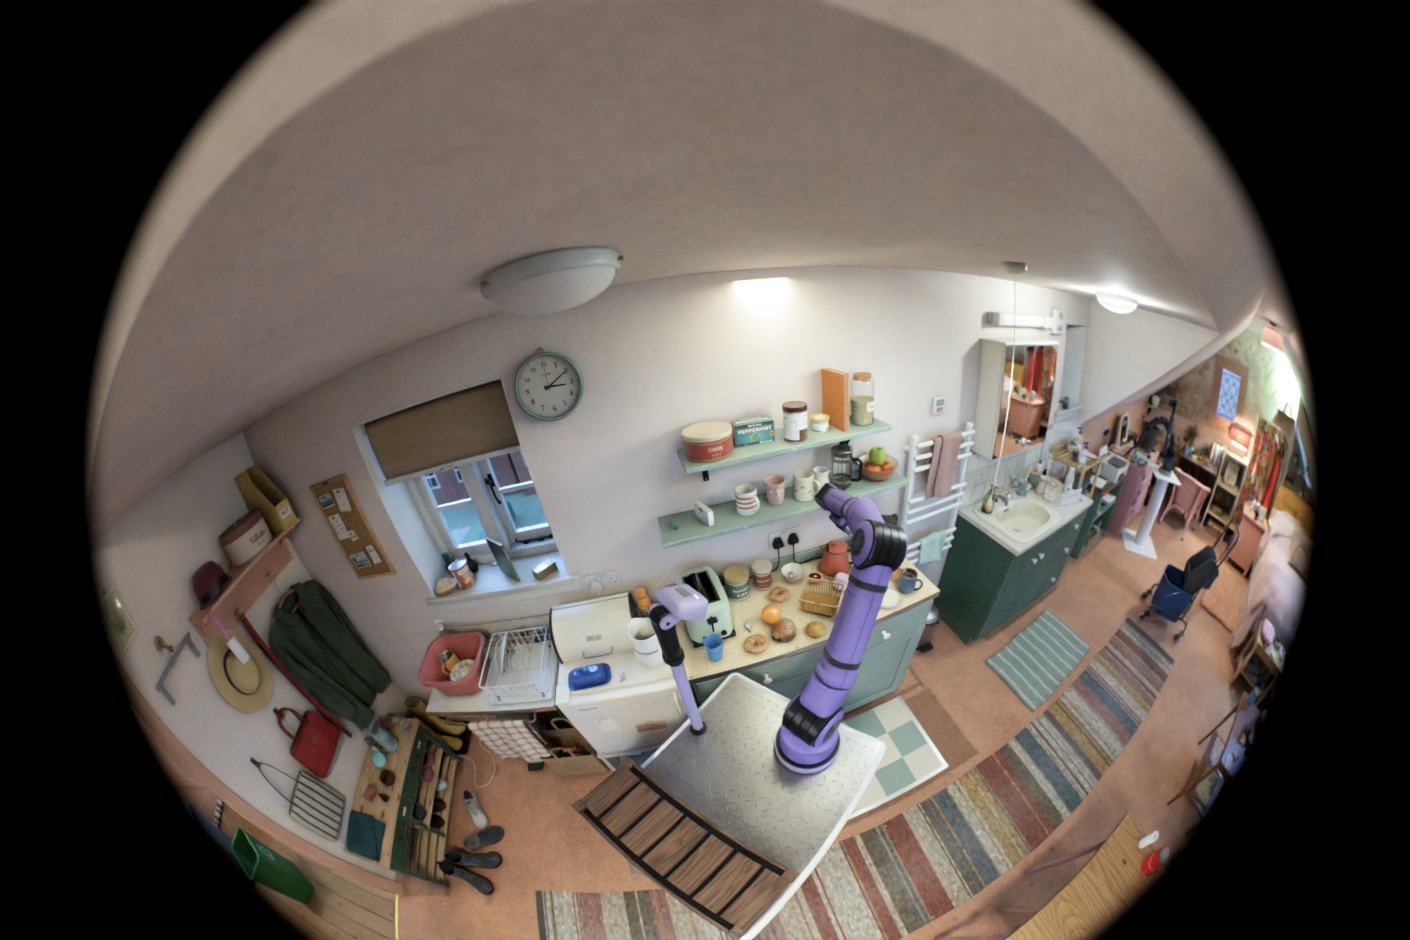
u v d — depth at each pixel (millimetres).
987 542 1656
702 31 72
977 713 1424
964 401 1566
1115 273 423
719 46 83
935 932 419
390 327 555
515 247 358
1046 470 1728
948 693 1611
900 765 1322
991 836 761
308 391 904
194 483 493
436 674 1231
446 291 460
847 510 872
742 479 1465
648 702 1206
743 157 219
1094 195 137
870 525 718
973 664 1721
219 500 643
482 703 1167
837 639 723
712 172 248
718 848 522
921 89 98
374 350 764
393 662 1493
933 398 1503
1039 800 787
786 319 1240
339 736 881
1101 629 1462
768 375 1313
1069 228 260
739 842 533
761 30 72
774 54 89
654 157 203
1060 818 618
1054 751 978
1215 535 1238
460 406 1169
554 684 1271
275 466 945
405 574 1308
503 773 1483
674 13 60
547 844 1112
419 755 1199
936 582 2121
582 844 1136
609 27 63
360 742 1055
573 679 1188
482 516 1515
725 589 1610
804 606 1392
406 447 1170
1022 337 1488
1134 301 713
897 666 1557
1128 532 2066
